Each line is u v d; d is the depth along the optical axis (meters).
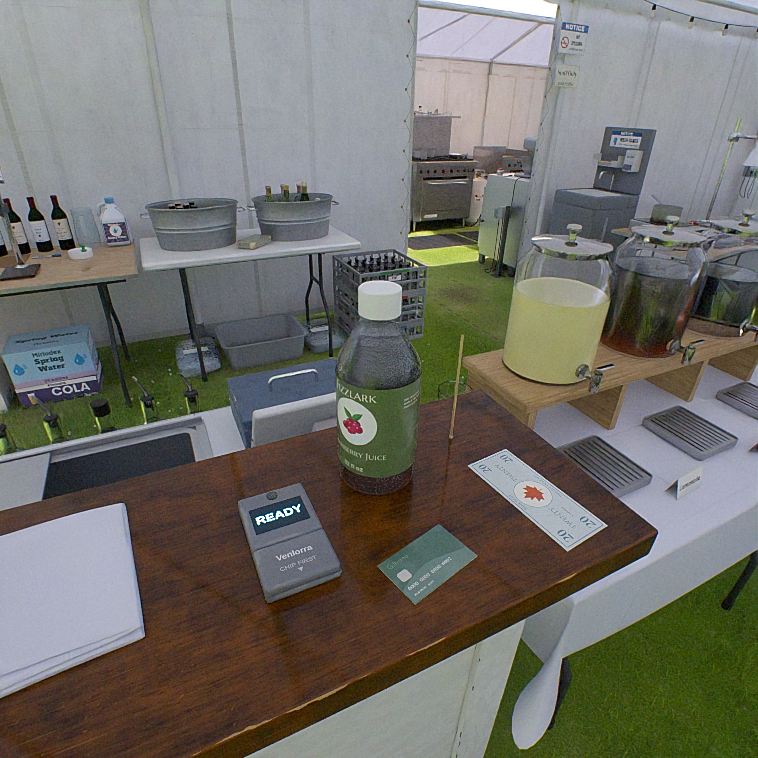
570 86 3.746
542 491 0.552
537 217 4.308
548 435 1.168
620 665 1.420
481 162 6.889
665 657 1.441
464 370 3.048
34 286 2.077
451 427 0.627
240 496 0.536
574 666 1.416
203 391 2.761
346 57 3.019
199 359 2.782
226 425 1.011
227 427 1.005
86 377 2.632
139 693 0.350
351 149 3.308
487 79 6.698
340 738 0.649
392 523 0.506
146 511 0.512
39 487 0.815
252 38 2.754
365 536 0.490
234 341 3.256
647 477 1.009
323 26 2.885
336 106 3.137
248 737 0.335
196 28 2.614
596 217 3.778
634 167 3.764
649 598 0.943
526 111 7.206
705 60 4.322
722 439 1.137
